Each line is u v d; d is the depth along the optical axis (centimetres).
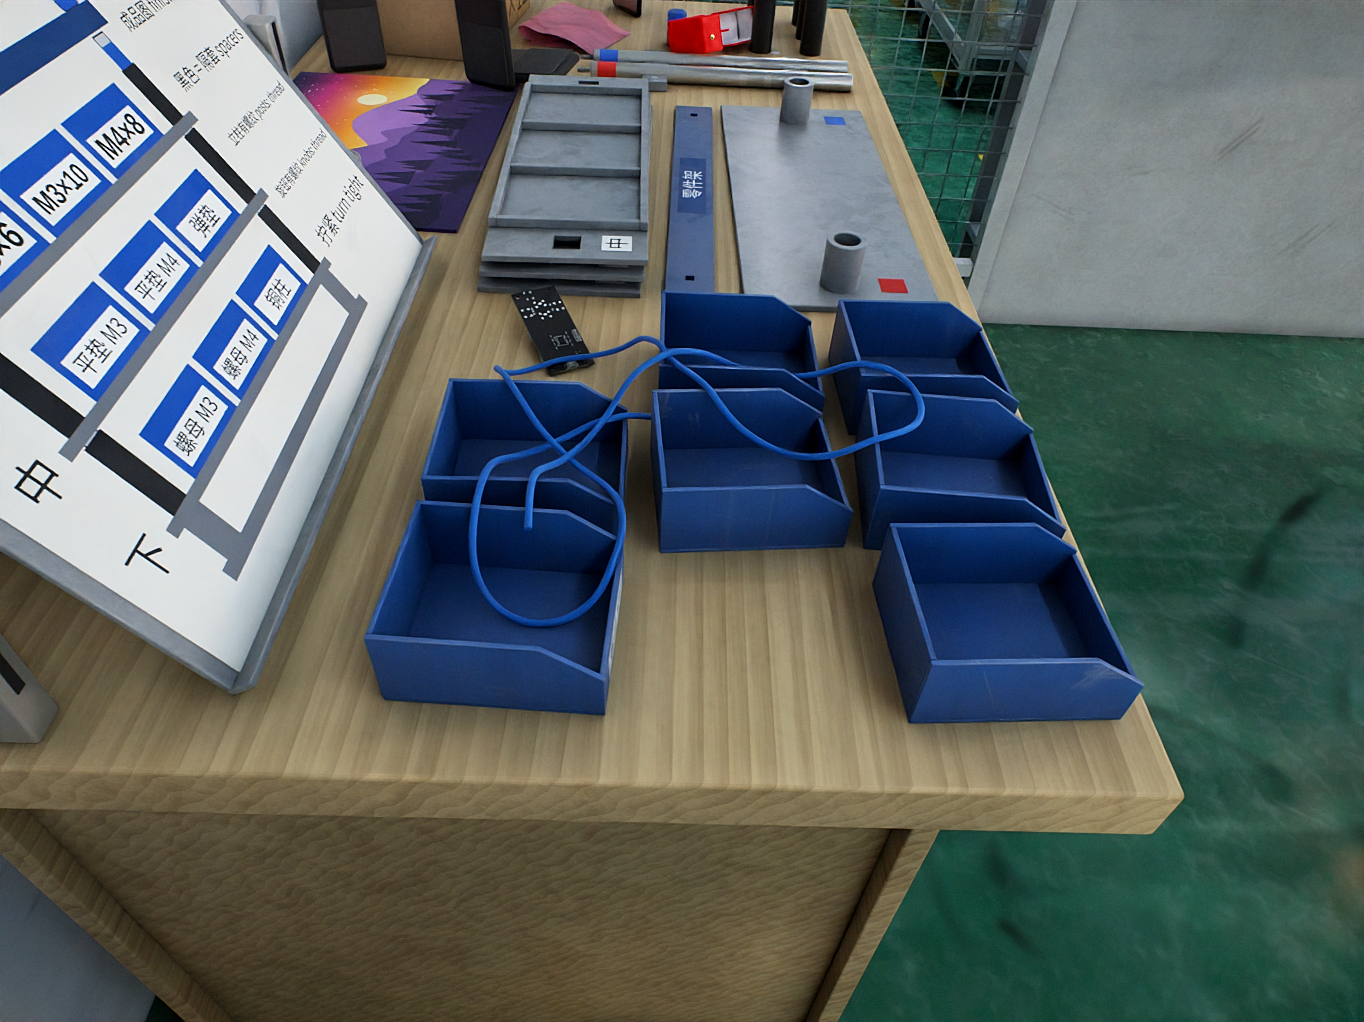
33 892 67.9
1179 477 170.1
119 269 45.2
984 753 43.6
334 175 65.3
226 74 58.3
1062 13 159.6
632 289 71.8
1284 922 110.5
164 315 46.7
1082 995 103.3
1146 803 42.7
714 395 54.6
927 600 50.0
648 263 75.9
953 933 107.7
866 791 42.0
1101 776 42.9
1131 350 200.8
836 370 58.6
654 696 45.0
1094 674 42.2
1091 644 47.5
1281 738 129.5
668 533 50.9
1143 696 133.7
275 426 50.9
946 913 109.4
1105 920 109.6
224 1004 81.5
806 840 58.3
